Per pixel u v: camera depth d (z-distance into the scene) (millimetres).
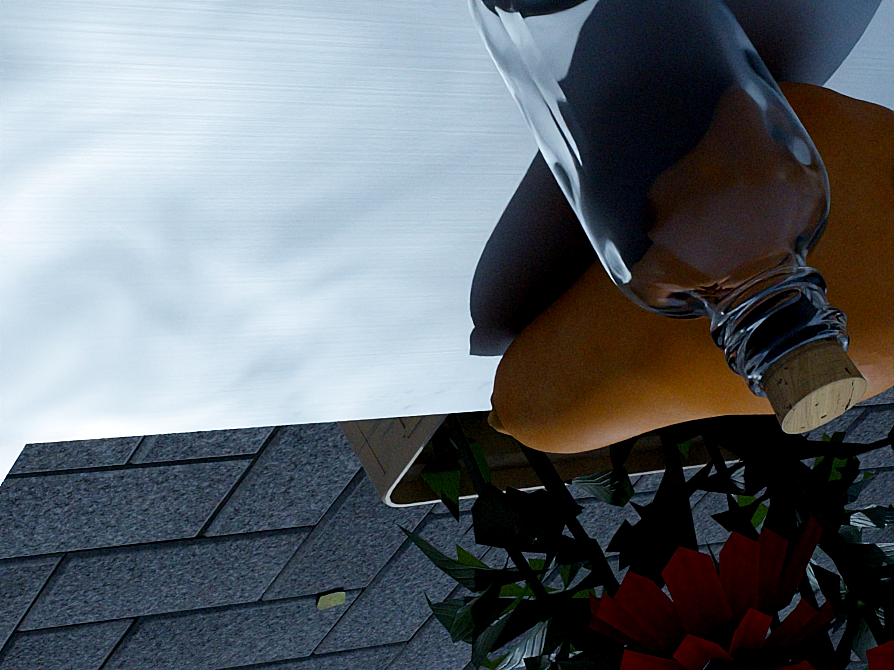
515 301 514
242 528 1764
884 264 442
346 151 438
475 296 505
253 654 1967
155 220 431
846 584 1046
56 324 446
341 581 1920
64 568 1699
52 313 442
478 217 478
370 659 2086
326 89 419
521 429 513
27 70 380
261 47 401
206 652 1924
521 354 510
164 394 484
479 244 487
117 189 418
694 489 910
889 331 447
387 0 405
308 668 2043
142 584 1772
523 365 508
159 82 397
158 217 430
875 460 2201
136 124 404
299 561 1853
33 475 1574
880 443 900
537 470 1015
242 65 403
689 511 884
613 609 851
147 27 384
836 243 440
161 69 394
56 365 458
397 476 1014
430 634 2100
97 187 415
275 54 404
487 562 2017
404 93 430
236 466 1678
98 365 464
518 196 478
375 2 404
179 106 405
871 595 1028
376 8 405
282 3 393
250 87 409
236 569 1818
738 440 946
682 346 463
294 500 1761
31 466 1554
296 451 1697
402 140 443
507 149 461
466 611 982
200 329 469
